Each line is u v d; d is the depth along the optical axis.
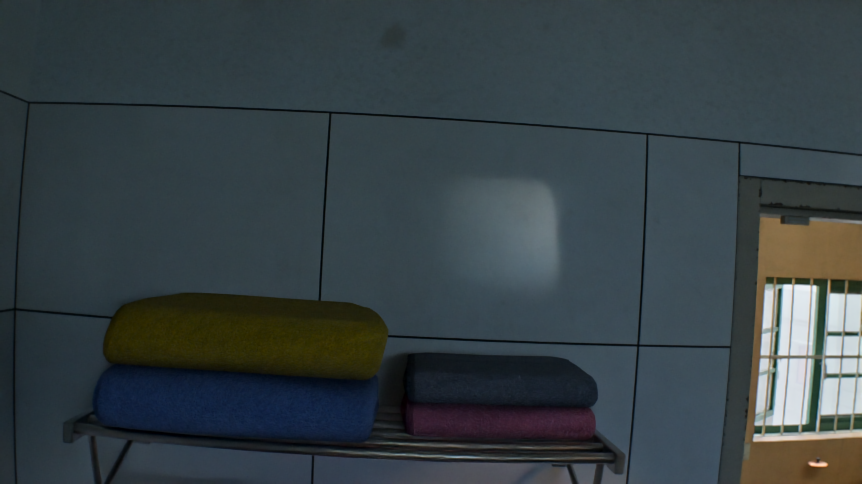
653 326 1.013
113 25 0.993
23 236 0.977
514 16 1.019
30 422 0.970
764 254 3.408
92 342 0.977
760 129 1.031
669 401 1.011
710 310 1.017
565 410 0.813
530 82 1.017
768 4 1.037
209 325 0.743
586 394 0.805
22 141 0.973
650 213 1.017
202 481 0.979
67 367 0.975
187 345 0.737
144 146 0.988
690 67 1.028
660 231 1.017
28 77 0.978
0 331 0.931
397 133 1.004
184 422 0.727
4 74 0.906
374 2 1.010
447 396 0.802
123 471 0.974
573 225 1.011
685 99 1.026
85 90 0.989
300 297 0.992
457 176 1.006
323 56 1.005
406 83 1.009
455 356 0.934
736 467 1.016
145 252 0.984
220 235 0.990
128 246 0.984
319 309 0.866
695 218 1.020
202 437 0.743
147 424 0.726
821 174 1.031
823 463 3.260
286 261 0.993
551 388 0.804
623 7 1.026
